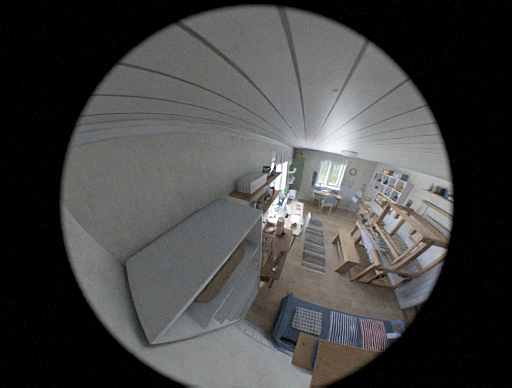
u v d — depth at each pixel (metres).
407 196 1.128
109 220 0.152
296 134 0.704
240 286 0.593
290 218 2.261
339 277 1.485
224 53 0.062
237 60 0.077
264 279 1.477
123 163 0.169
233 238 0.340
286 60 0.075
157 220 0.309
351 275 1.408
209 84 0.123
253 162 0.931
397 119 0.105
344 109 0.176
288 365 0.214
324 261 1.880
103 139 0.099
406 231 1.038
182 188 0.393
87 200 0.094
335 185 3.709
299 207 2.690
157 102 0.124
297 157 3.275
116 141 0.133
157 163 0.269
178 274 0.204
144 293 0.134
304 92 0.151
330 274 1.590
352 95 0.111
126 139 0.156
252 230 0.592
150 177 0.259
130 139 0.166
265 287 1.541
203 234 0.350
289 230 1.782
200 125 0.345
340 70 0.067
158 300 0.133
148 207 0.271
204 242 0.317
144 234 0.263
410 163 0.486
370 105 0.115
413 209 0.925
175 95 0.126
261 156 1.056
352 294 1.122
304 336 0.360
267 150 1.166
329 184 3.835
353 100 0.125
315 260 1.943
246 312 1.115
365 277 1.303
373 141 0.364
